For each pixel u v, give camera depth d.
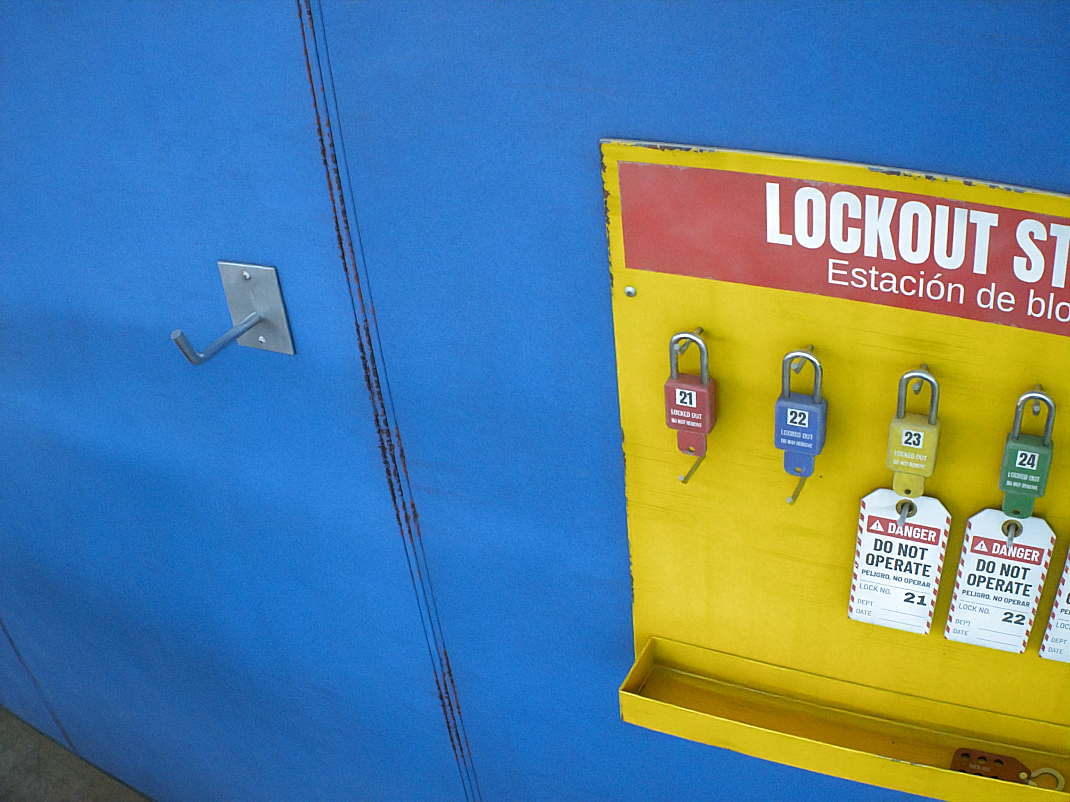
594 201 0.812
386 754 1.437
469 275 0.909
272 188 0.965
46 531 1.620
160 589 1.505
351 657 1.333
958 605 0.812
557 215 0.835
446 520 1.094
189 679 1.631
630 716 0.979
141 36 0.941
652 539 0.958
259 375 1.117
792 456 0.804
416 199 0.892
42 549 1.669
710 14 0.685
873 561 0.833
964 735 0.899
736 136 0.727
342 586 1.253
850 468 0.816
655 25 0.709
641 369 0.865
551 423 0.954
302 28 0.852
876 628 0.888
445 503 1.080
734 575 0.934
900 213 0.687
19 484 1.583
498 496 1.037
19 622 1.943
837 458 0.818
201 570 1.407
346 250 0.961
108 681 1.840
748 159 0.722
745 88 0.704
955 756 0.877
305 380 1.084
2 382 1.435
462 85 0.810
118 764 2.106
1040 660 0.817
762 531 0.893
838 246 0.723
